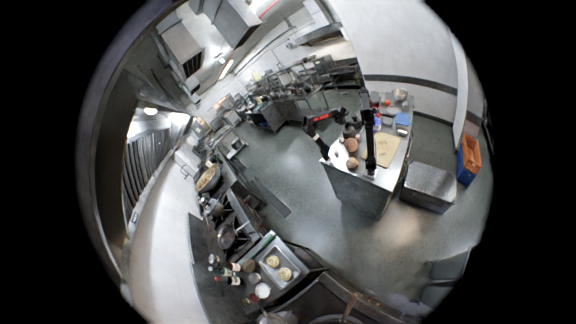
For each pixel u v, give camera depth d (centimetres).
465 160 45.1
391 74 162.8
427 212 85.9
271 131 431.5
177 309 20.8
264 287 61.4
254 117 468.8
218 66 511.0
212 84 876.7
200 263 82.0
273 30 389.9
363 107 66.6
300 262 68.8
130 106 22.3
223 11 56.6
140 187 64.4
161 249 58.6
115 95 14.0
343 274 103.2
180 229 103.3
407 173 108.0
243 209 139.0
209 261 85.7
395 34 88.1
